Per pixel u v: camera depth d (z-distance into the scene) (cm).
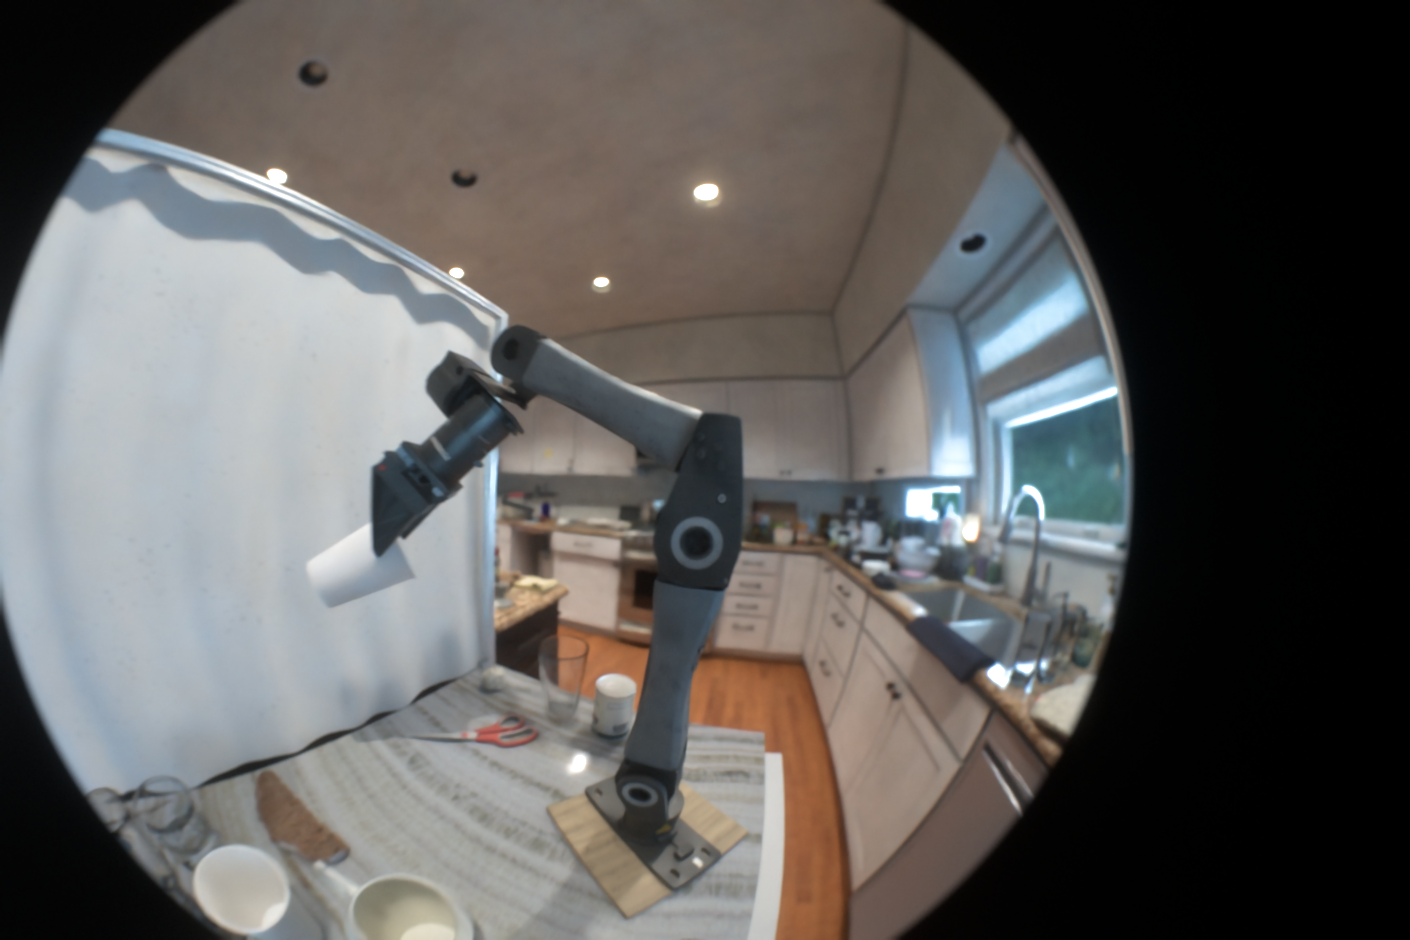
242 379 26.5
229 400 25.3
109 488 12.0
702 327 240.2
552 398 29.3
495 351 32.6
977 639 36.7
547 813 27.1
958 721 21.3
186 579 20.4
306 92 40.3
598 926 10.6
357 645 41.2
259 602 28.4
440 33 35.0
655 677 23.0
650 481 294.1
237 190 18.1
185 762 11.5
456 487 36.4
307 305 32.9
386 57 39.2
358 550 30.3
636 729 23.3
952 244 38.7
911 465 98.4
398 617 48.0
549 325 280.5
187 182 11.2
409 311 48.9
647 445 24.3
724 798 26.5
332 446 38.9
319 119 56.1
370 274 40.7
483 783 31.5
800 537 178.3
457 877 15.8
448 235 154.1
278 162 68.2
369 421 43.7
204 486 23.1
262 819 12.8
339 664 37.2
